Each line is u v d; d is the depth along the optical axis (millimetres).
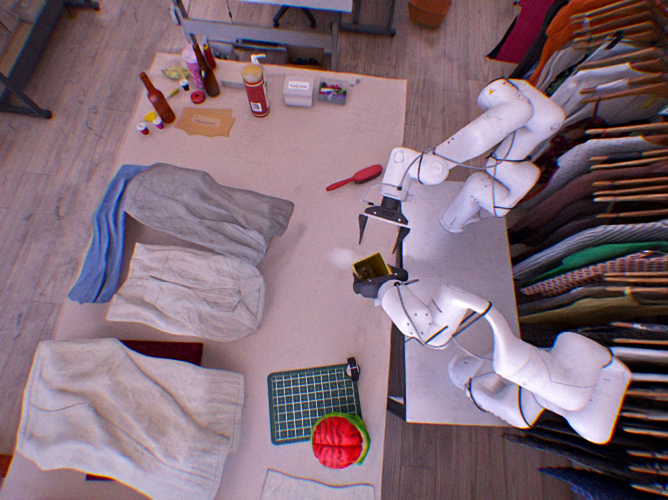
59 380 1005
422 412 1243
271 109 1558
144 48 2720
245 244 1149
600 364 671
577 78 1443
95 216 1339
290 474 1118
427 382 1275
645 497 1113
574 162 1424
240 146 1495
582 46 1463
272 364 1221
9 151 2413
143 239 1356
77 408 999
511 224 2309
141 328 1251
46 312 2076
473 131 908
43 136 2455
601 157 1288
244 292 1181
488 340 1326
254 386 1198
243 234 1143
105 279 1212
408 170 918
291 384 1199
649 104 1395
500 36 2826
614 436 1224
